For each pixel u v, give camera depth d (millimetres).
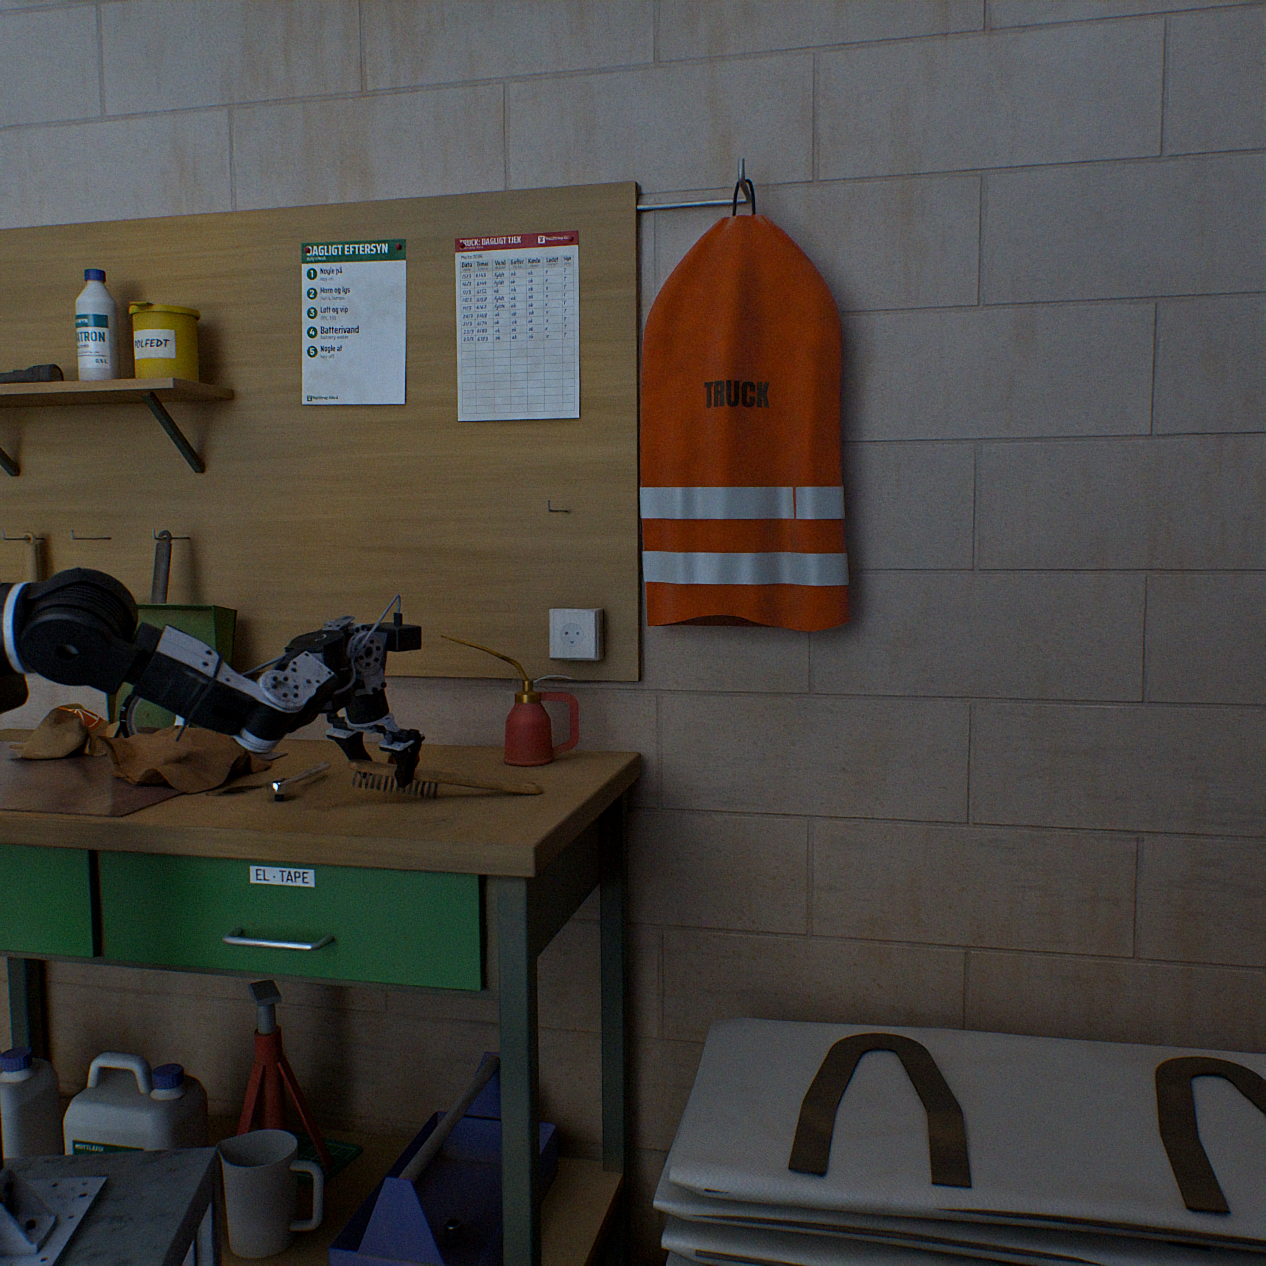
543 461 1939
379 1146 2075
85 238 2093
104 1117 1817
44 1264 1276
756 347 1771
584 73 1888
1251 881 1772
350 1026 2142
